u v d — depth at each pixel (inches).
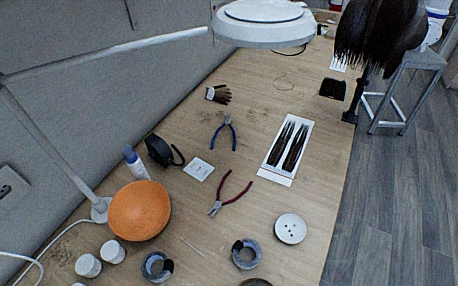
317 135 29.64
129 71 25.22
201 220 22.42
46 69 12.17
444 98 90.28
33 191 18.78
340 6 105.13
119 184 25.65
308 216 22.13
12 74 11.71
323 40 49.98
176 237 21.26
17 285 17.89
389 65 21.36
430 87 60.83
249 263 18.35
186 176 26.16
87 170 23.88
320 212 22.33
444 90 94.44
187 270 19.13
